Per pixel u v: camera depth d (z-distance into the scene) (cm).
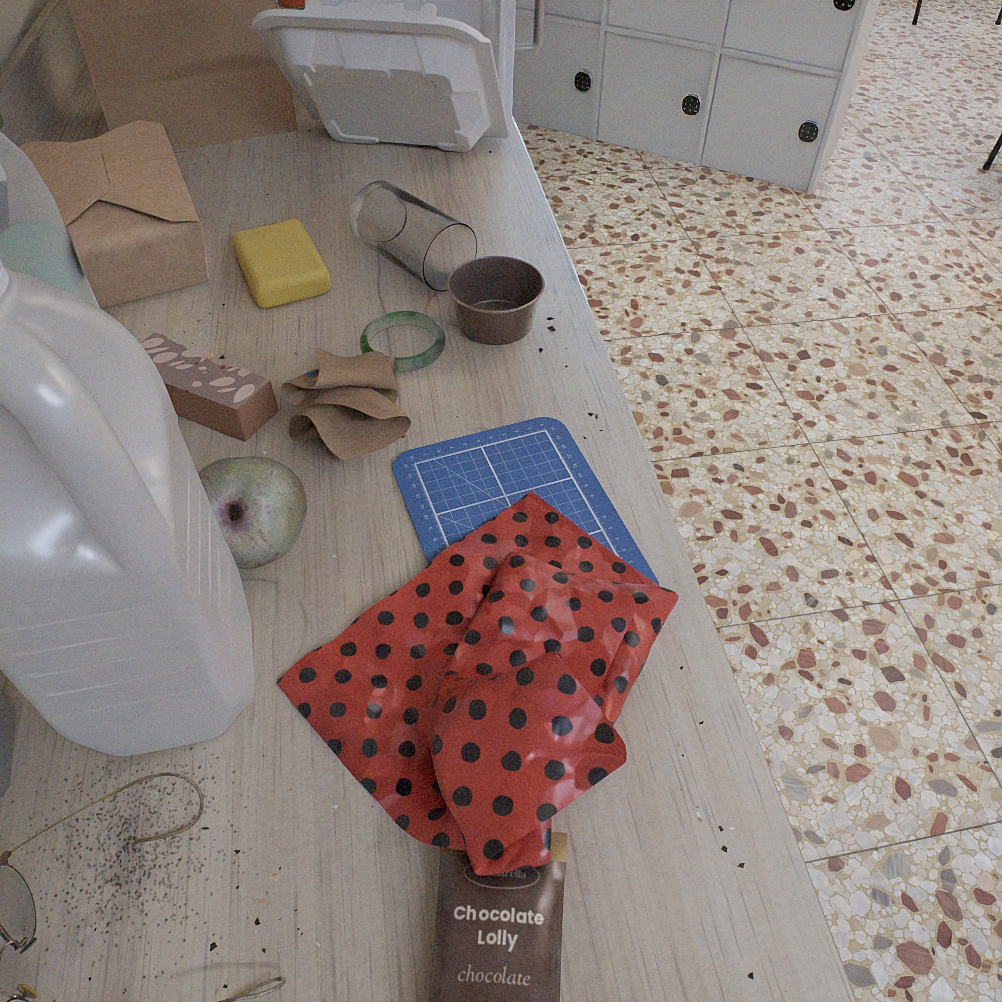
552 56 276.3
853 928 120.7
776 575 164.3
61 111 96.3
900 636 154.8
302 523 50.2
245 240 72.3
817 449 187.9
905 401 199.0
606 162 279.1
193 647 37.0
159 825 41.0
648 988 36.2
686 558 52.3
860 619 157.3
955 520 173.9
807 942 37.4
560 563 51.5
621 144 286.9
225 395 57.4
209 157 88.4
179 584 34.0
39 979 36.1
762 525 172.9
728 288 229.9
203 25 80.5
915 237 249.5
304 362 65.1
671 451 187.2
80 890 38.7
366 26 71.1
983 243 248.1
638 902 38.7
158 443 34.5
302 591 50.6
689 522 173.3
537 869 37.8
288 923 38.0
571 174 273.2
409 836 40.8
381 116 83.5
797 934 37.7
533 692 38.0
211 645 37.8
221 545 43.8
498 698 38.6
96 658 35.9
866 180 273.3
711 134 269.2
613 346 212.3
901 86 328.1
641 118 276.9
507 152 88.8
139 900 38.5
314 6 70.8
